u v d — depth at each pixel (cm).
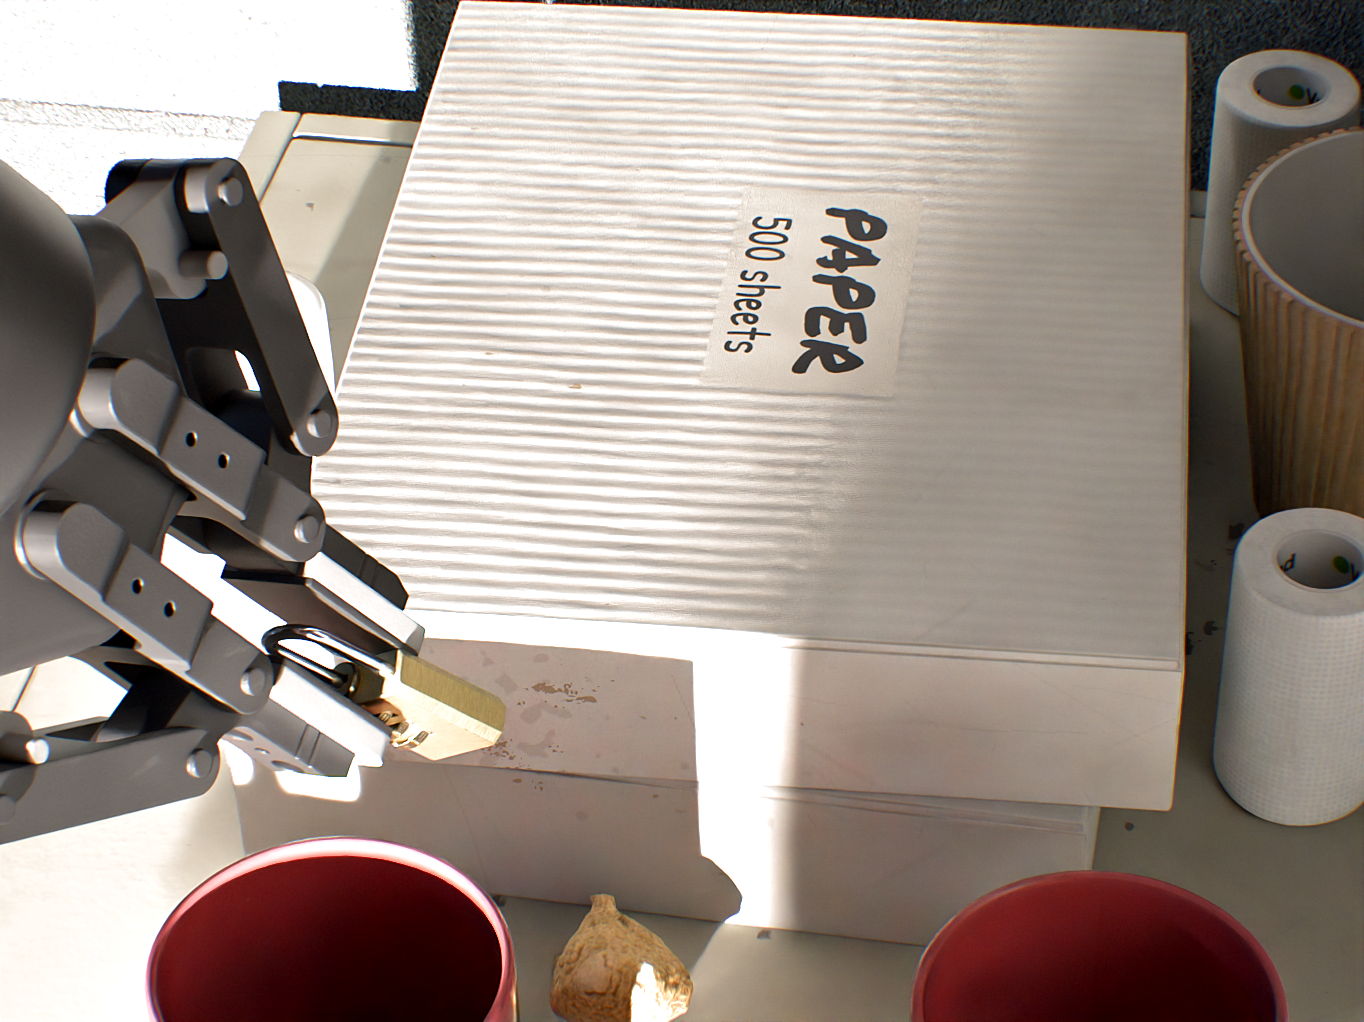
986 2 114.5
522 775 88.3
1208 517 102.3
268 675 62.4
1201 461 104.3
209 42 121.4
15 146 125.9
